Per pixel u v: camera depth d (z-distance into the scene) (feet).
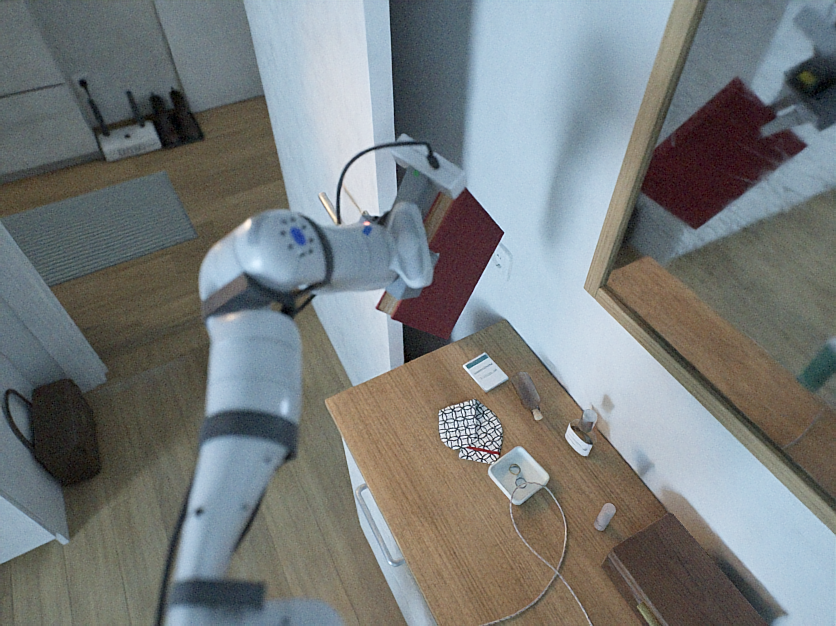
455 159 4.160
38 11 9.108
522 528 3.353
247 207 9.366
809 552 2.594
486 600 3.109
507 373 4.050
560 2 2.686
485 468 3.592
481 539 3.314
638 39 2.376
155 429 6.765
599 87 2.660
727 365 2.543
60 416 6.102
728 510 2.958
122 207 9.365
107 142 10.082
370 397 3.934
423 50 3.994
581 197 3.058
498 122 3.495
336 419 3.827
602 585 3.154
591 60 2.644
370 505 4.277
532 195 3.457
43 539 5.617
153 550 5.881
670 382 2.978
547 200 3.340
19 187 9.733
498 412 3.848
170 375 7.254
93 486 6.328
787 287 2.148
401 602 4.821
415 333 6.591
